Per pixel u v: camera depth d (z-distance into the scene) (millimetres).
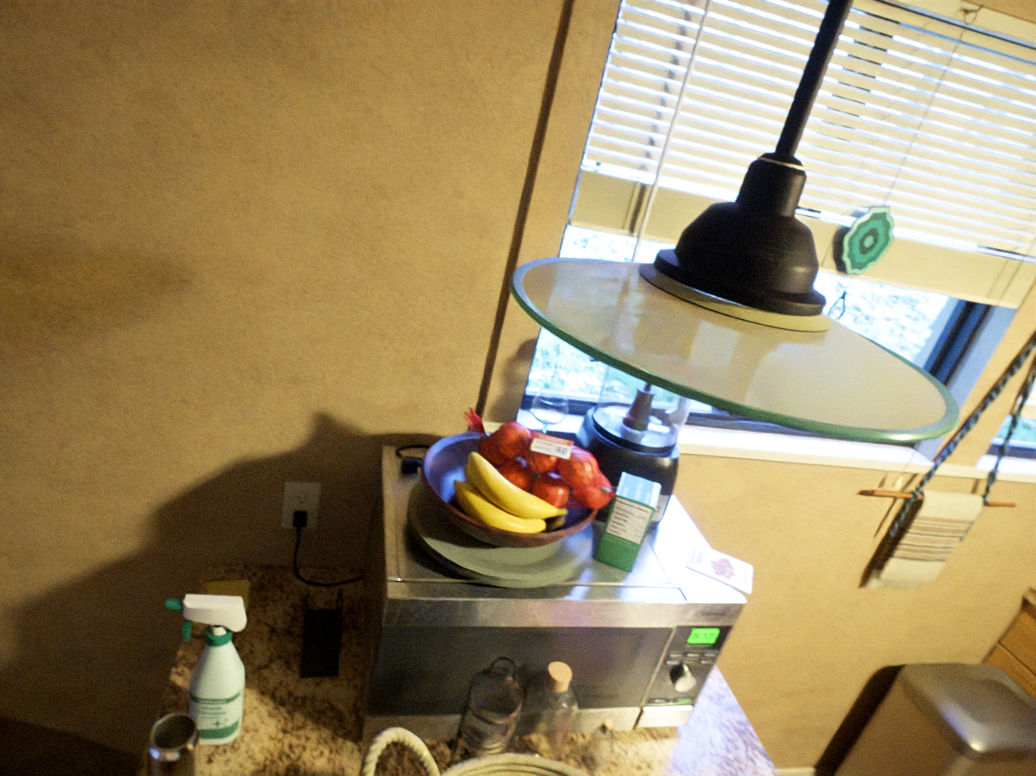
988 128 1221
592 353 417
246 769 967
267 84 961
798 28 1072
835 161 1187
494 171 1084
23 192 963
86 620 1331
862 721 2108
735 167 1166
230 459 1229
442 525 1042
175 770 864
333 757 1012
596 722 1125
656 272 523
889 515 1675
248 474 1251
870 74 1126
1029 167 1275
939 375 1586
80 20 885
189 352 1121
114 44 904
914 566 1702
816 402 403
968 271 1355
